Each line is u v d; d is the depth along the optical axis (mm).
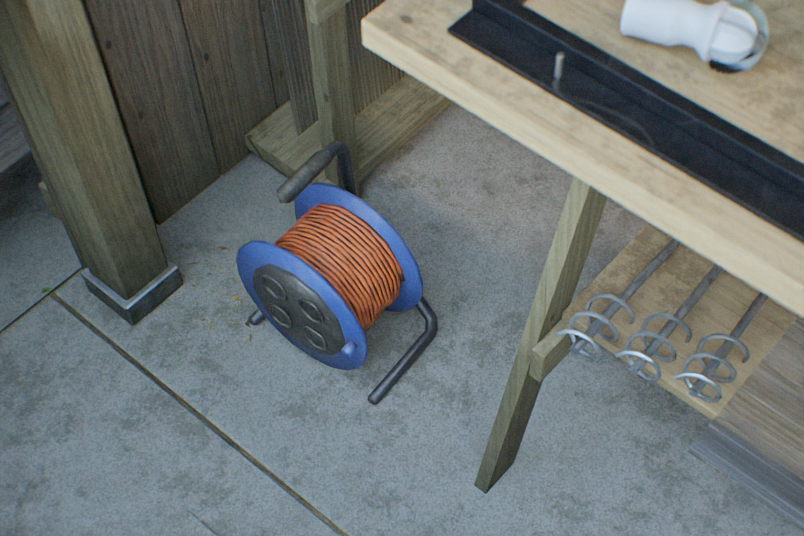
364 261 1550
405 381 1705
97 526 1576
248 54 1766
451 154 1949
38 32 1295
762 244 855
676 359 1358
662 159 897
